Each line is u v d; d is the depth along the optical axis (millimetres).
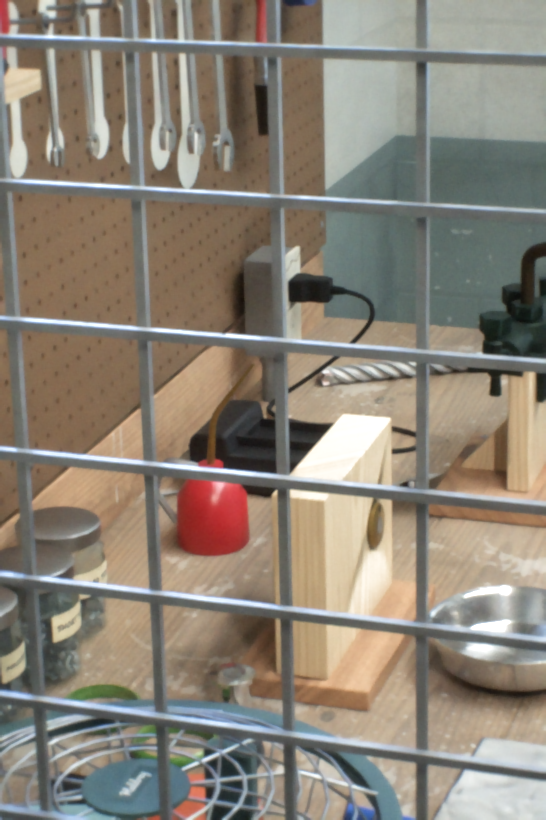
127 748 1182
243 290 2397
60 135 1877
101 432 2030
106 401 2035
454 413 2366
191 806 1454
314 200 685
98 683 1754
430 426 2327
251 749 1177
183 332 717
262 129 2294
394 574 1951
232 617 1870
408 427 2326
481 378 2479
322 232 2673
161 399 2188
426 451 706
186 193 699
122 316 2056
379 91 2959
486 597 1815
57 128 1781
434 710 1695
